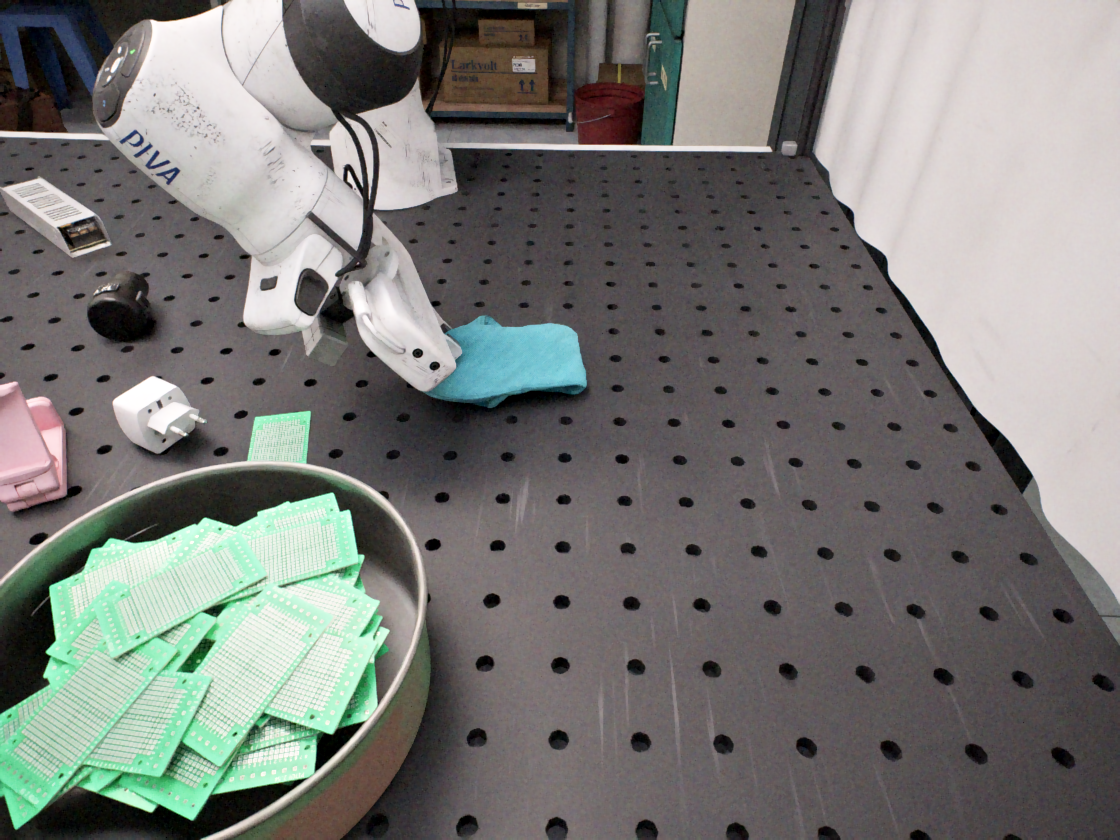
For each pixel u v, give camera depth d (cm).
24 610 44.3
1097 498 53.8
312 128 54.1
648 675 48.0
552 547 56.0
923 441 65.4
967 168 72.0
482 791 42.4
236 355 74.8
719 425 66.9
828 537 56.9
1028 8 63.4
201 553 45.6
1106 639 50.4
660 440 65.3
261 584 43.5
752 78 166.9
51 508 58.9
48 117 267.7
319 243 52.5
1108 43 53.7
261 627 40.4
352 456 63.5
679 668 48.4
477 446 64.6
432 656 48.9
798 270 88.7
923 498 60.2
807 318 80.7
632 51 331.4
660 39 188.8
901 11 86.9
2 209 99.5
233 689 38.3
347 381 71.6
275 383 71.3
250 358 74.4
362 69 46.8
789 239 94.9
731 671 48.2
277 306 52.4
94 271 87.4
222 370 72.8
